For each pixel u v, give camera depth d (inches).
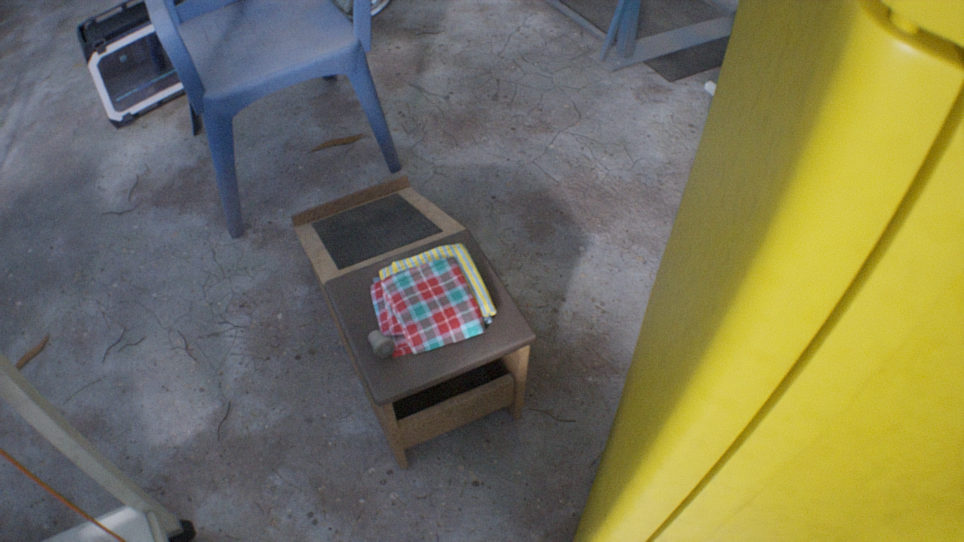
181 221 69.08
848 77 9.42
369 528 48.11
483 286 45.54
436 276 45.62
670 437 19.92
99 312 61.14
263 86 57.84
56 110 85.27
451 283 45.25
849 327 13.01
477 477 50.91
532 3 97.93
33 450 50.66
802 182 11.45
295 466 51.36
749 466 19.01
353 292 46.56
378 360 43.03
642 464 22.88
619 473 30.17
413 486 50.43
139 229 68.49
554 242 66.39
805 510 21.26
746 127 21.01
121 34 73.53
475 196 70.57
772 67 17.60
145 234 67.97
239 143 77.23
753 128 19.15
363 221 57.29
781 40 16.73
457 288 44.92
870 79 8.98
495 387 48.99
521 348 45.22
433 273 45.70
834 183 10.69
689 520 23.73
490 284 46.90
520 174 72.67
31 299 62.17
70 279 63.97
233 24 63.26
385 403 41.50
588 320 60.38
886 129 9.33
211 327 60.10
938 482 16.89
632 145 75.87
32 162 77.54
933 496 17.58
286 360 57.87
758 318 14.14
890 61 8.48
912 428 15.51
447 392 55.87
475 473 51.14
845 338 13.31
